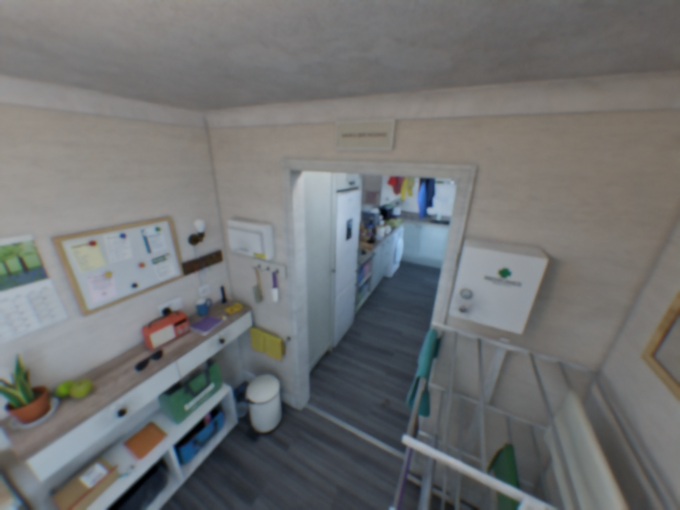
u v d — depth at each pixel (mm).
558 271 996
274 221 1618
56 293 1135
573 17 446
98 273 1253
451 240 1139
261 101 1208
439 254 4951
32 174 1011
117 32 547
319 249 2101
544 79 780
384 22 484
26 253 1030
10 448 1091
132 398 1240
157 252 1489
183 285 1689
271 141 1438
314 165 1345
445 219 5233
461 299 1073
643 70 677
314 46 597
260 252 1624
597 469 664
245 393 2281
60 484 1274
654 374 774
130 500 1375
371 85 901
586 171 869
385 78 819
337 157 1282
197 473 1692
